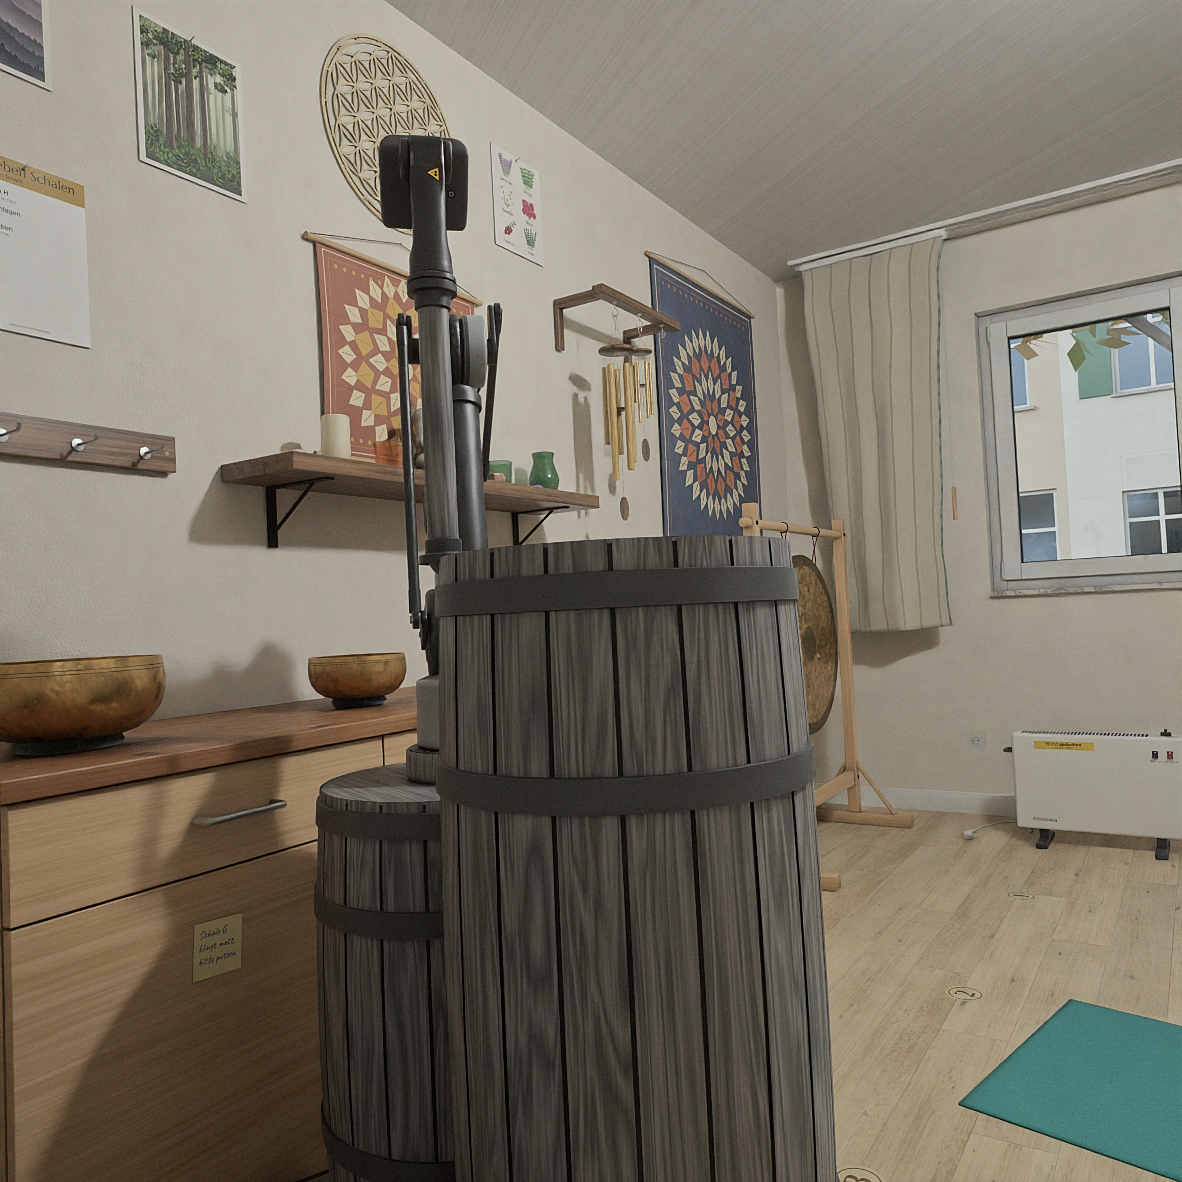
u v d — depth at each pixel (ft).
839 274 13.956
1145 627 12.447
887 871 10.901
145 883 4.050
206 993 4.262
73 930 3.788
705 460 12.535
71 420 5.497
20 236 5.308
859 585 13.843
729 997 2.576
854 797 13.292
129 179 5.894
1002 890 10.016
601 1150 2.531
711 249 13.201
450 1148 3.656
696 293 12.629
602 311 10.611
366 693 5.859
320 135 7.235
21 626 5.200
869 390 13.691
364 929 3.743
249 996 4.447
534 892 2.609
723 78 9.317
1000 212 12.831
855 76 9.405
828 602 12.867
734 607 2.691
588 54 8.808
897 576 13.324
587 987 2.548
